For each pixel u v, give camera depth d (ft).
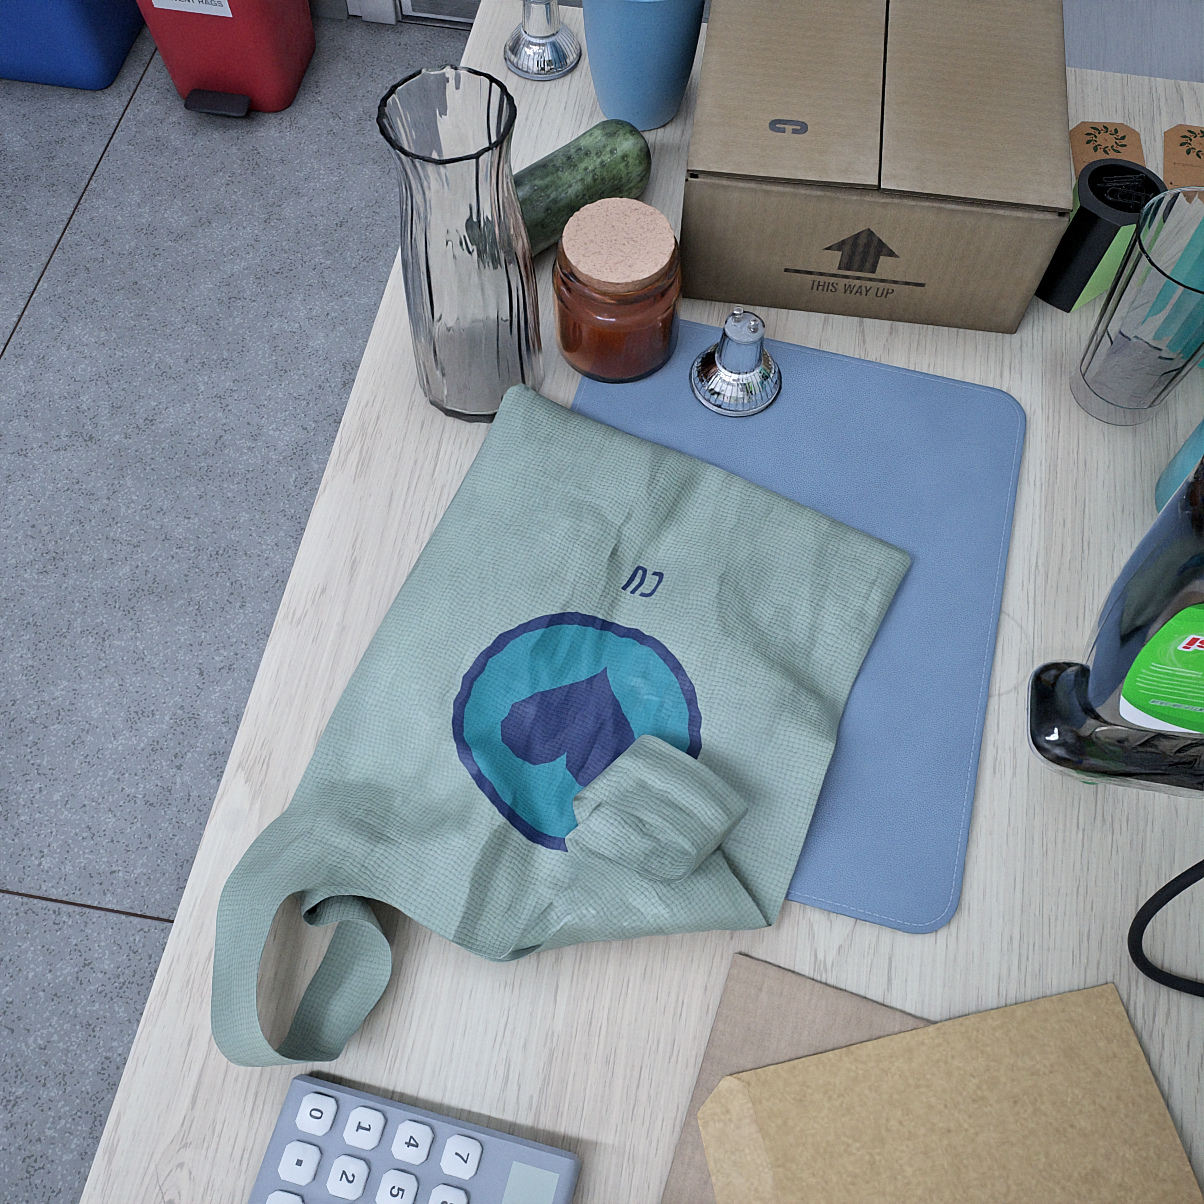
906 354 2.502
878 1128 1.794
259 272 6.266
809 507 2.312
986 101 2.341
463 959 1.933
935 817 2.032
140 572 5.447
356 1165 1.746
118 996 4.605
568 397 2.445
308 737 2.104
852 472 2.350
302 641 2.189
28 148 6.659
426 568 2.182
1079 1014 1.888
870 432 2.394
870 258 2.382
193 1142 1.807
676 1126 1.823
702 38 2.943
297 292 6.207
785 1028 1.877
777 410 2.416
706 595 2.161
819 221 2.314
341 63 6.996
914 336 2.524
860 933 1.957
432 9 7.061
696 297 2.555
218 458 5.734
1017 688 2.158
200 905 1.969
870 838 2.015
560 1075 1.854
